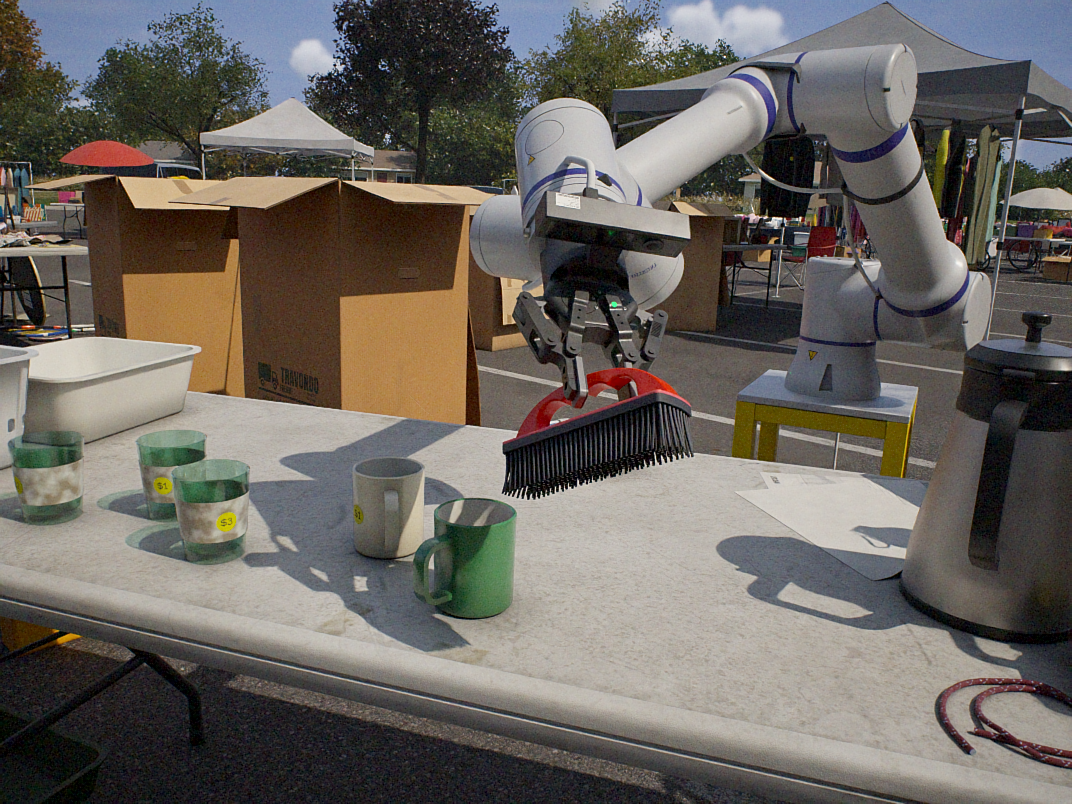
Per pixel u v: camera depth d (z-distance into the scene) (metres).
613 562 0.944
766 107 1.237
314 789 1.641
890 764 0.614
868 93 1.175
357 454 1.301
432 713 0.722
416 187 2.642
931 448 4.224
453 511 0.847
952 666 0.750
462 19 43.011
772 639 0.787
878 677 0.728
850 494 1.199
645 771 1.731
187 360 1.481
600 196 0.747
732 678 0.719
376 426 1.463
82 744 1.536
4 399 1.145
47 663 2.033
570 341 0.678
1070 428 0.778
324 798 1.617
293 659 0.756
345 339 2.615
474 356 3.051
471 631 0.782
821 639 0.790
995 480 0.736
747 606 0.851
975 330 1.629
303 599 0.830
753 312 9.530
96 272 3.873
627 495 1.163
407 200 2.398
